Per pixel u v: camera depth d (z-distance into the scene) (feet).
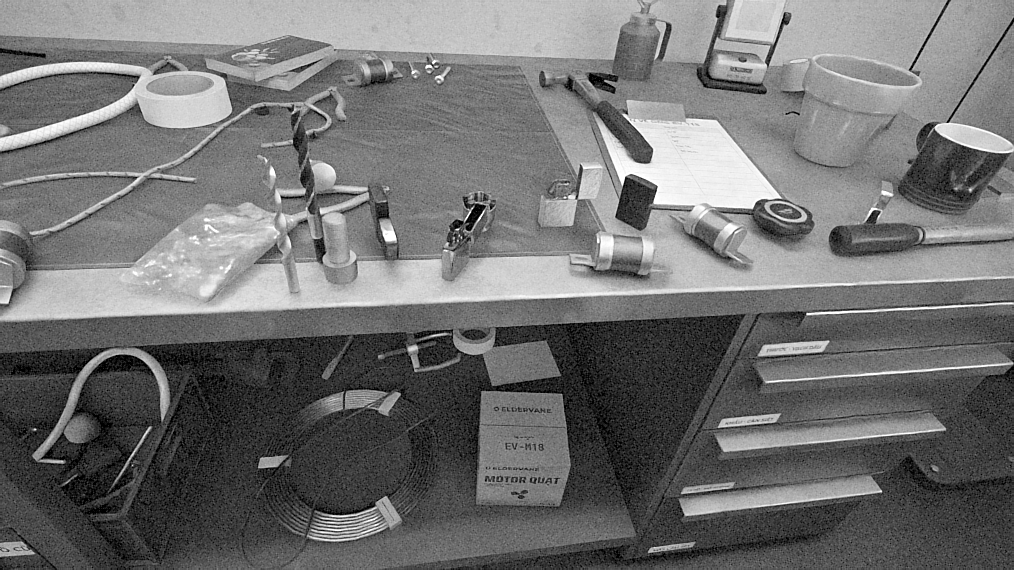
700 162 2.477
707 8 3.573
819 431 2.799
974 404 5.310
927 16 3.857
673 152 2.537
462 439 3.823
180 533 3.164
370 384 4.134
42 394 3.349
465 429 3.890
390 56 3.330
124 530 2.781
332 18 3.257
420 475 3.539
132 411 3.538
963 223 2.265
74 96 2.487
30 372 3.956
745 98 3.280
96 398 3.423
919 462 4.536
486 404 3.480
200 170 2.069
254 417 3.819
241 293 1.558
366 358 4.334
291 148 2.272
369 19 3.292
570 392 4.240
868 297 1.921
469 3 3.324
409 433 3.801
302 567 3.076
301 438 3.720
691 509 3.103
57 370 3.990
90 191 1.894
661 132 2.714
